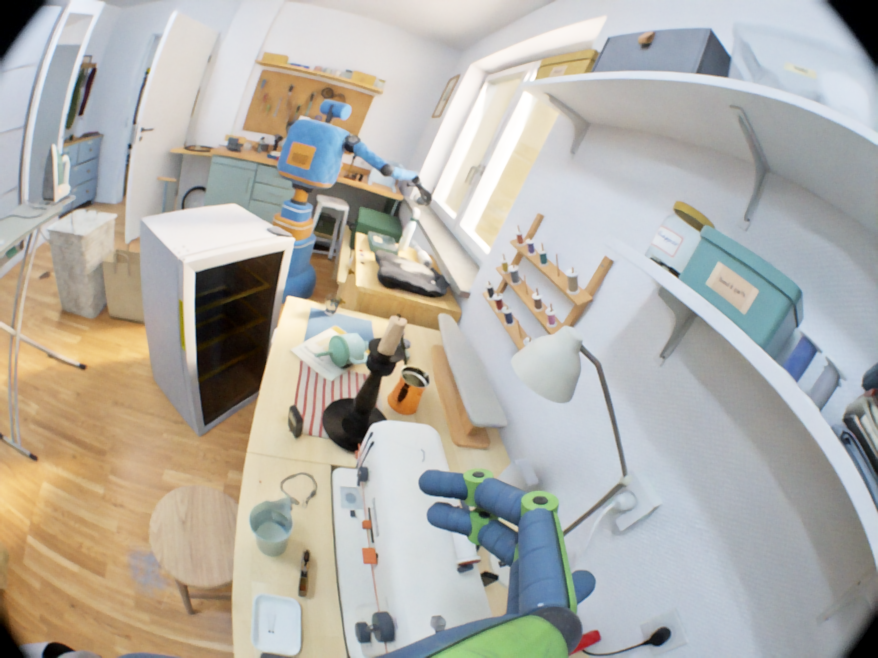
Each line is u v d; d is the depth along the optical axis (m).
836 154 0.106
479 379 0.893
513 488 0.132
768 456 0.280
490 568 0.540
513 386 0.916
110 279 1.178
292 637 0.308
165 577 0.631
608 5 0.628
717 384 0.396
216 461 1.118
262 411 0.636
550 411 0.760
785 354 0.285
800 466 0.221
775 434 0.278
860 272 0.148
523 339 0.870
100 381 1.010
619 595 0.428
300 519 0.488
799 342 0.198
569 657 0.392
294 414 0.592
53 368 0.833
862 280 0.145
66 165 0.566
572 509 0.615
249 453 0.543
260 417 0.621
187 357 0.910
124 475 0.809
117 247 1.772
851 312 0.170
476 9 1.374
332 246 3.039
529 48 1.277
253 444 0.563
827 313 0.215
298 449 0.606
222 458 1.144
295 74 2.185
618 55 0.409
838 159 0.108
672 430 0.459
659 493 0.445
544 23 1.038
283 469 0.553
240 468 1.155
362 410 0.659
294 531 0.464
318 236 3.244
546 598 0.066
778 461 0.261
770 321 0.226
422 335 1.174
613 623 0.406
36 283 0.999
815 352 0.177
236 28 1.619
